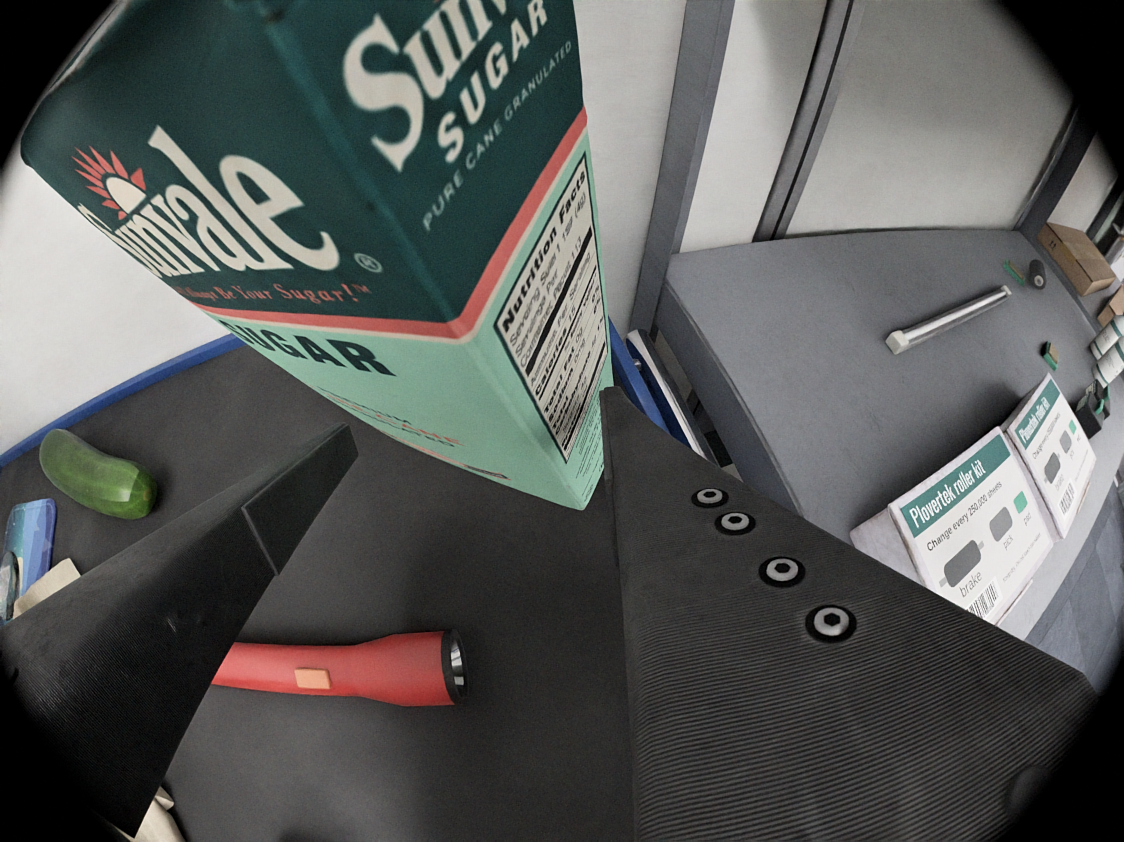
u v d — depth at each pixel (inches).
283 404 11.01
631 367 11.26
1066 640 35.46
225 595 2.41
